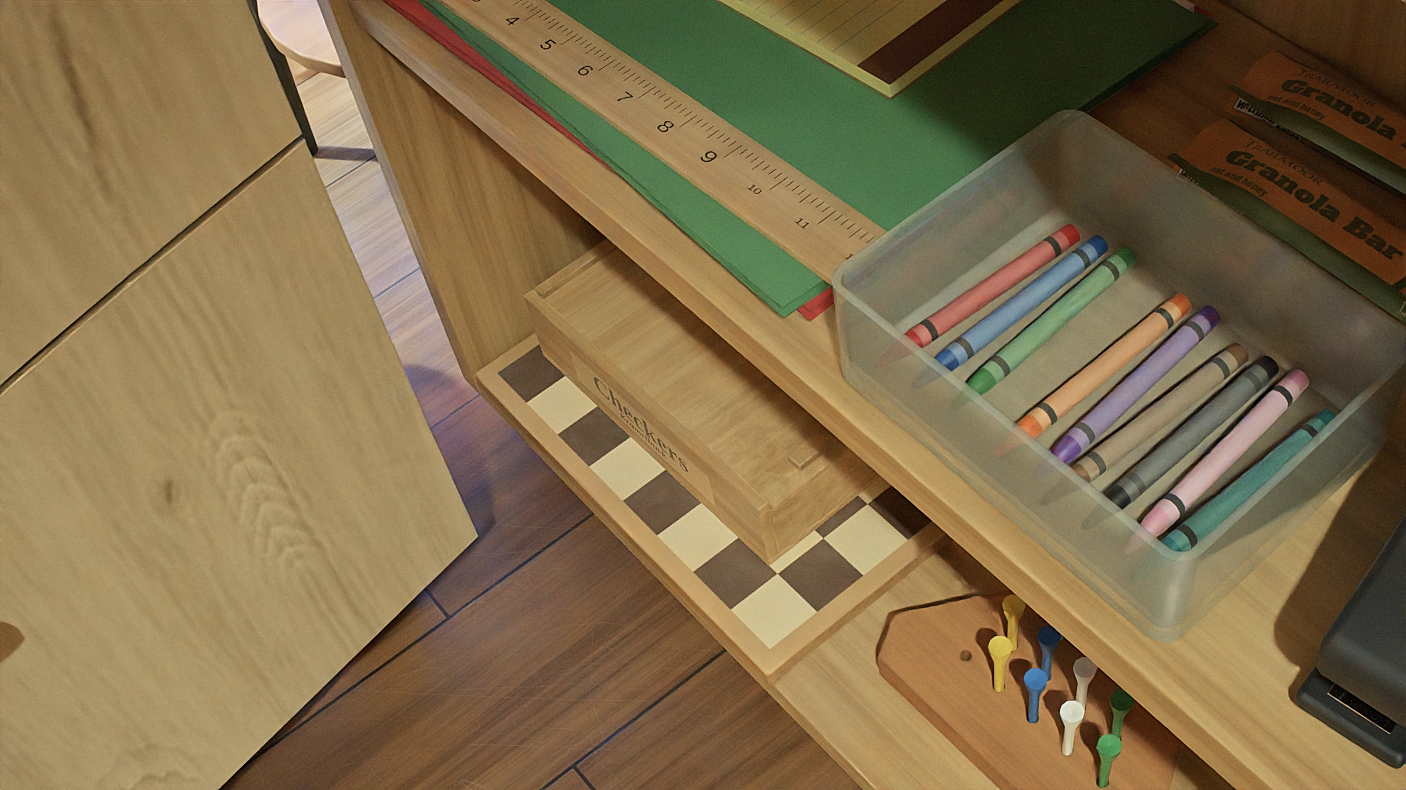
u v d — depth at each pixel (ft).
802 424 2.653
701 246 1.934
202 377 2.089
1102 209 1.878
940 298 1.829
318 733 2.953
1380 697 1.328
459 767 2.870
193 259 1.981
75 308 1.870
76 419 1.950
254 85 1.924
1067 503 1.636
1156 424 1.640
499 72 2.146
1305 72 1.931
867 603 2.636
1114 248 1.838
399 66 2.537
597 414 2.934
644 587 3.050
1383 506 1.573
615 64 2.076
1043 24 2.022
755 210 1.874
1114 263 1.775
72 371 1.910
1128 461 1.656
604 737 2.867
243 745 2.521
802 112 1.981
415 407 2.465
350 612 2.580
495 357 3.101
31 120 1.697
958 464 1.686
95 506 2.042
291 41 3.290
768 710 2.853
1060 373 1.739
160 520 2.149
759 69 2.043
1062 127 1.924
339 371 2.293
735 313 1.861
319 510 2.402
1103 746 2.234
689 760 2.815
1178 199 1.871
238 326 2.097
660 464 2.838
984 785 2.425
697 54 2.079
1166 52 1.982
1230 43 2.027
